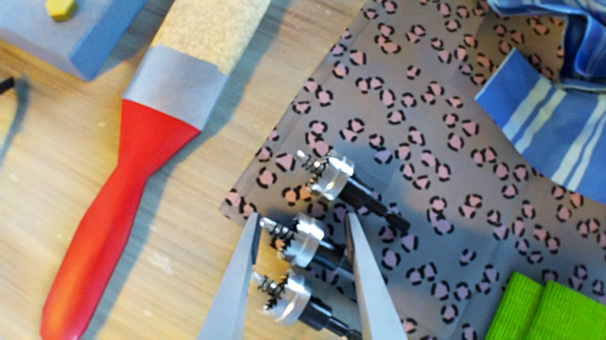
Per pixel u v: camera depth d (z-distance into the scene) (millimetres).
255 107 246
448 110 248
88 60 233
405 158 240
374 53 256
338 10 265
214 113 244
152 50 237
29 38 218
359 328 216
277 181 234
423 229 230
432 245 228
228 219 229
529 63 260
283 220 229
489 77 255
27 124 238
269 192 232
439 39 261
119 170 220
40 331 201
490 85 245
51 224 224
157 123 225
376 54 256
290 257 203
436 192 235
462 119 247
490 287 222
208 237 226
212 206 230
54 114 241
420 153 241
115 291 216
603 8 241
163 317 214
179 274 220
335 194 211
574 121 234
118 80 247
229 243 225
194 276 220
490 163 241
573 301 217
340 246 212
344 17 263
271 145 239
